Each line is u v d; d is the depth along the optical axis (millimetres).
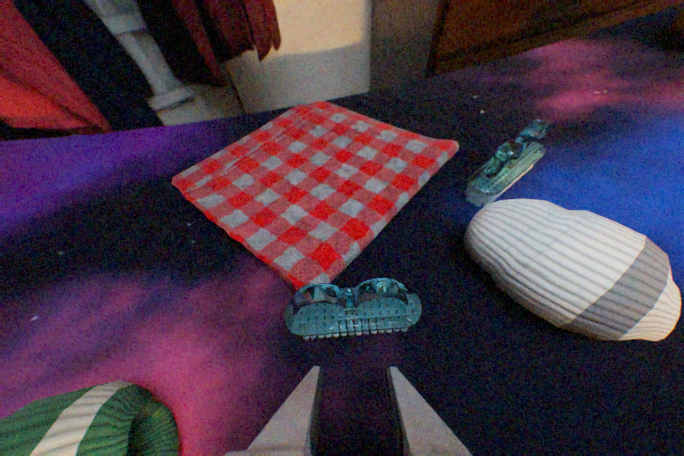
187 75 733
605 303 148
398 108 372
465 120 339
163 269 234
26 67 430
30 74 434
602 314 150
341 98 404
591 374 166
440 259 218
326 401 164
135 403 146
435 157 275
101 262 244
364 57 904
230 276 224
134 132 377
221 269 229
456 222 240
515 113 337
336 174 271
